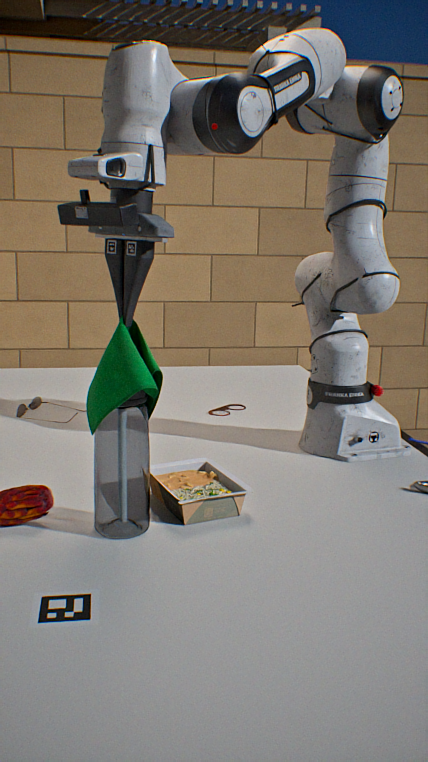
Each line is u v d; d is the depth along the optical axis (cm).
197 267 311.5
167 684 71.9
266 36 537.7
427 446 351.9
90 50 283.5
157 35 586.9
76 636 79.6
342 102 122.0
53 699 69.2
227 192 306.7
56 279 301.7
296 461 138.3
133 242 95.9
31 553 98.5
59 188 293.8
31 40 278.9
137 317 311.5
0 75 280.5
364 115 120.9
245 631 81.4
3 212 291.9
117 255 98.3
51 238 297.6
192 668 74.5
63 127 288.9
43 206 294.2
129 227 95.5
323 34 115.6
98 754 62.4
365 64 304.4
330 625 83.1
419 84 311.5
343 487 125.6
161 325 314.2
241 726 66.3
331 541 104.6
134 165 92.0
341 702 69.9
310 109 125.4
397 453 142.3
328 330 140.1
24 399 177.9
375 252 130.9
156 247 306.3
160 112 92.9
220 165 303.6
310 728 66.3
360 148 129.9
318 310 141.0
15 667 73.9
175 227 305.9
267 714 68.0
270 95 97.2
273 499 119.5
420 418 347.7
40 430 153.3
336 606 87.1
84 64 285.2
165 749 63.2
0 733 64.6
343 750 63.6
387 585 92.5
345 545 103.4
